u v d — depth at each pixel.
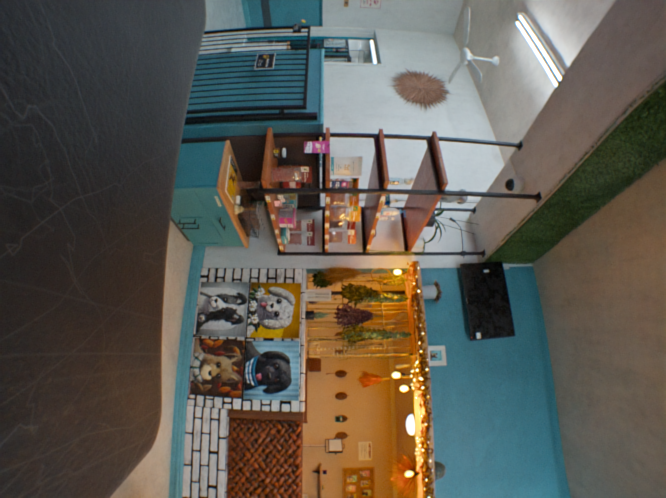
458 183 3.482
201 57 2.621
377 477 4.531
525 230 2.460
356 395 5.089
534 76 2.830
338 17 4.599
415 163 3.581
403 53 4.480
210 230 2.662
